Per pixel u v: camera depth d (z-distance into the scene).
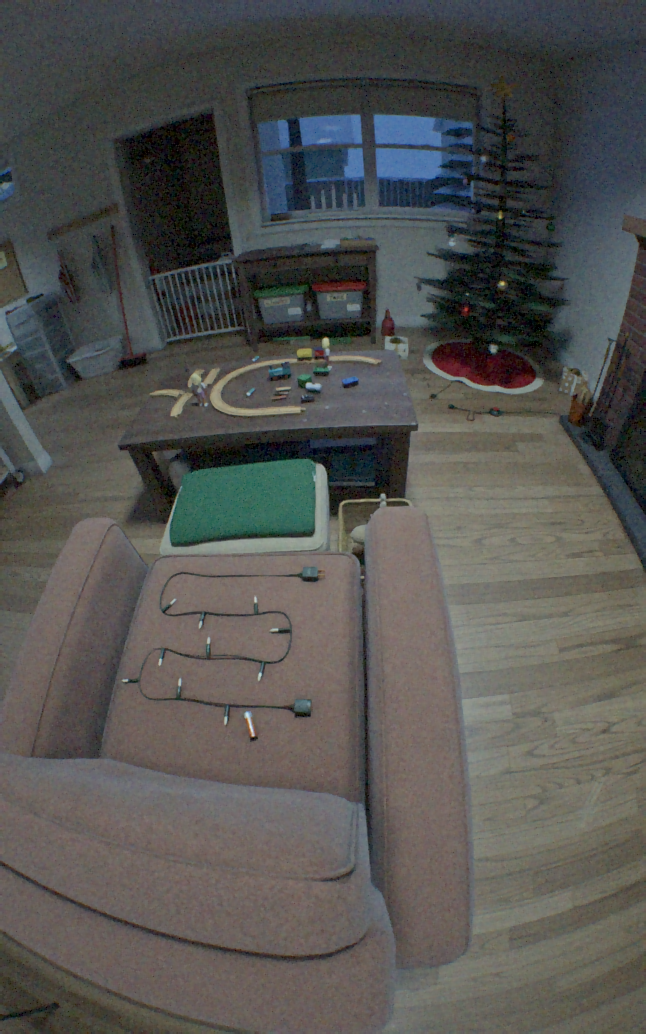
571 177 1.572
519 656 1.104
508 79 1.173
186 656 0.738
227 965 0.154
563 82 0.998
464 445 1.821
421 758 0.446
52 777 0.273
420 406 2.073
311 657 0.727
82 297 2.575
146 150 1.961
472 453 1.777
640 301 1.181
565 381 2.098
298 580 0.848
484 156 1.293
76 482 1.858
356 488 1.457
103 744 0.617
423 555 0.673
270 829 0.261
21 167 1.453
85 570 0.705
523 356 2.534
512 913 0.570
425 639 0.566
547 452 1.763
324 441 1.584
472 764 0.900
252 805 0.323
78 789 0.259
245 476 1.161
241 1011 0.117
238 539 1.045
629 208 1.204
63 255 2.232
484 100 1.373
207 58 1.120
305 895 0.181
